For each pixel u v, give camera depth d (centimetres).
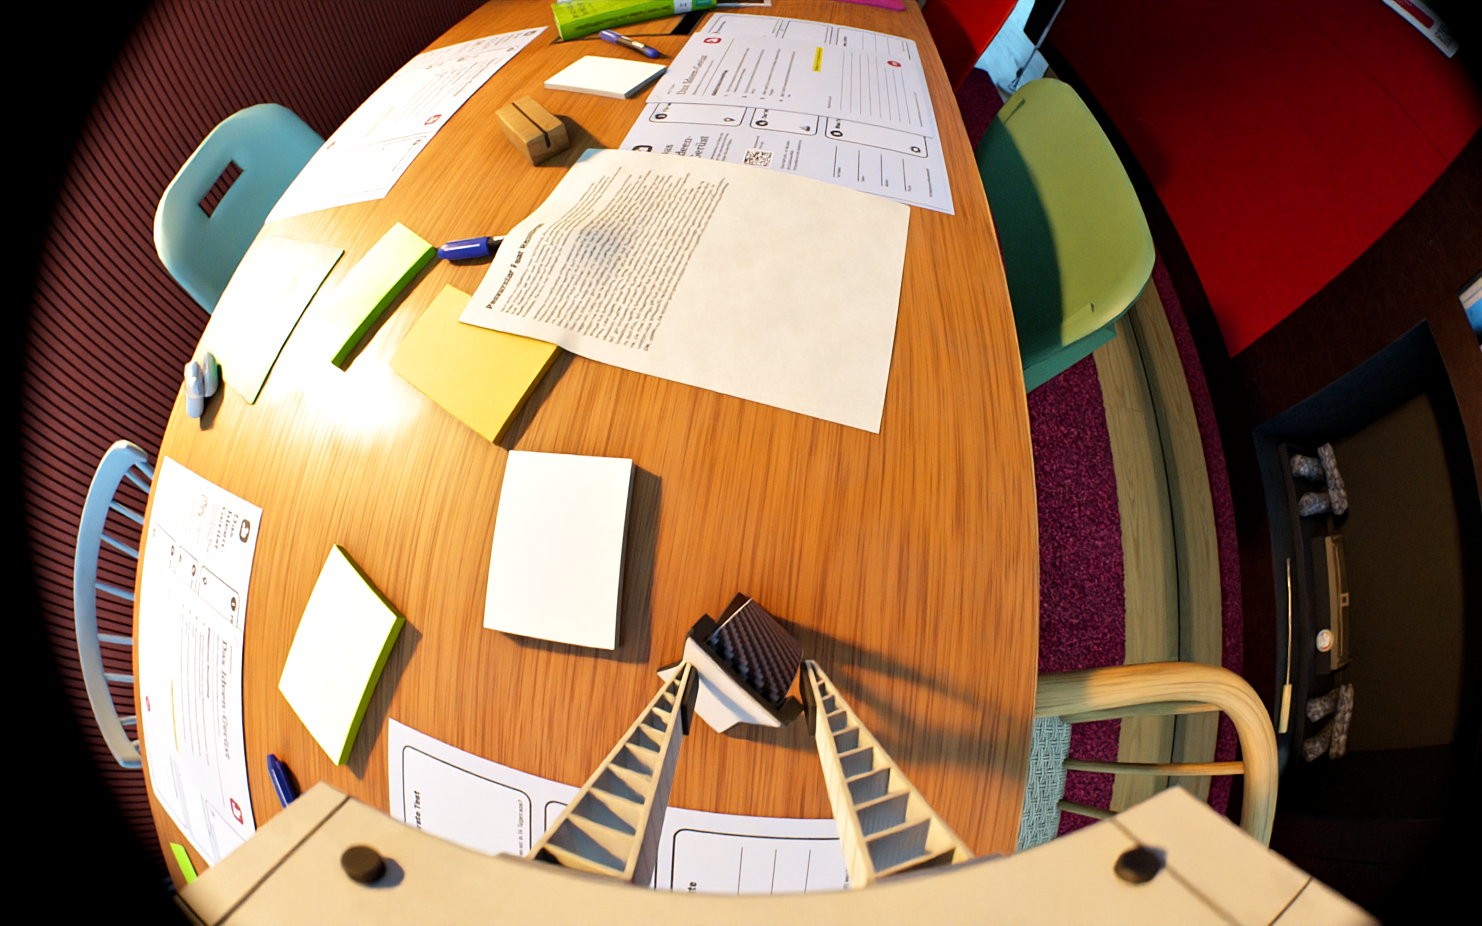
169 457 18.9
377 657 18.1
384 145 36.1
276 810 11.5
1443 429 31.5
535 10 52.5
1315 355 55.9
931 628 23.4
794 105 39.9
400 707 18.1
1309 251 54.1
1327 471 64.6
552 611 20.9
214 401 22.3
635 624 22.1
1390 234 30.5
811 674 14.1
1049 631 93.8
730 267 31.0
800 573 24.0
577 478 23.6
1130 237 34.3
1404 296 29.9
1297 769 41.9
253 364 24.1
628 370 27.4
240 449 21.5
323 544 20.7
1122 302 31.7
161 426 45.3
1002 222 58.5
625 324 28.6
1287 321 63.6
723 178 34.5
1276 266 64.9
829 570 24.2
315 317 25.7
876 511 25.6
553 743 19.1
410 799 15.7
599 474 23.8
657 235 31.7
